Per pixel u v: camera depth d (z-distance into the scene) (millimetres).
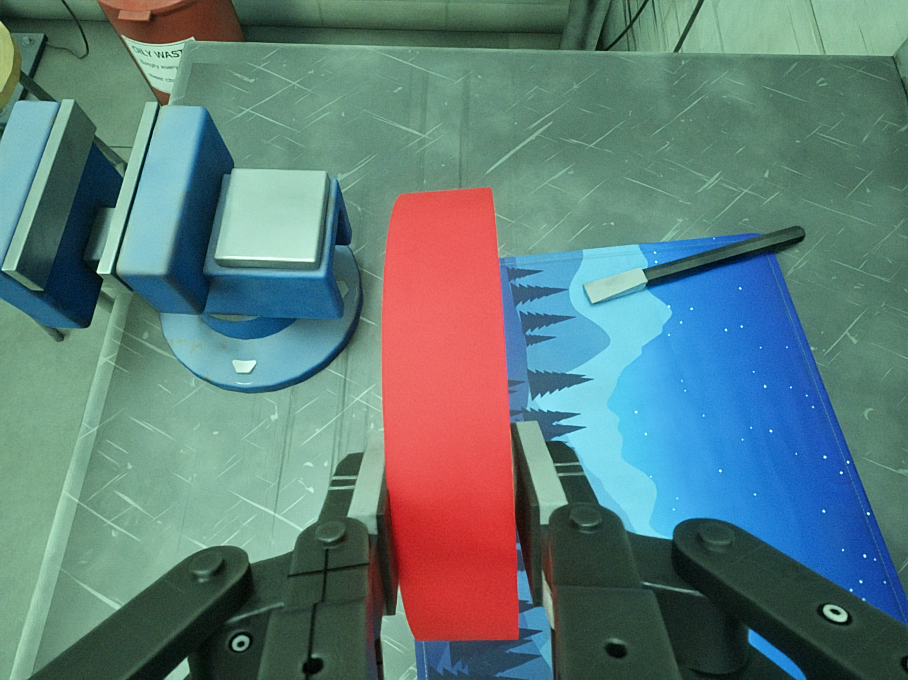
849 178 537
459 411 108
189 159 351
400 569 114
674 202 528
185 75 587
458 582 115
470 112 569
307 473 437
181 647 77
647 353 470
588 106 571
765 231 516
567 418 449
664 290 491
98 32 1845
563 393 457
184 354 455
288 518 425
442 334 111
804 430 446
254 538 420
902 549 416
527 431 128
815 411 451
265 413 455
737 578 79
